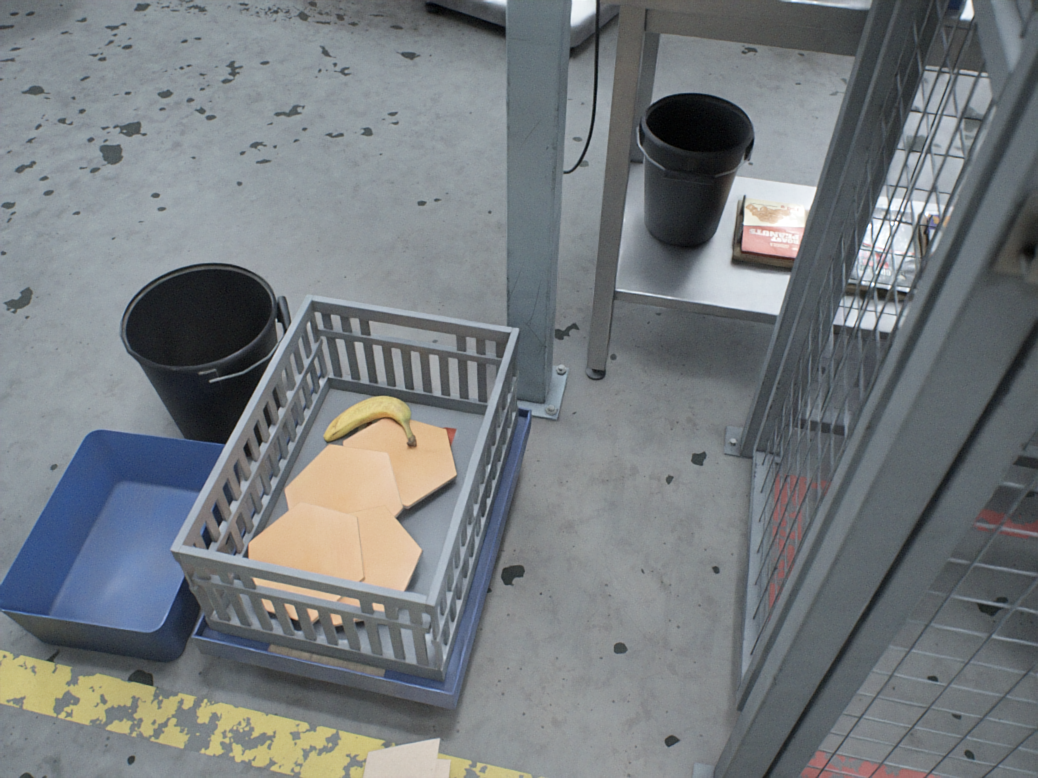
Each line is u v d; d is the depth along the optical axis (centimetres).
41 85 265.9
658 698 148.1
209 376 155.3
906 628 156.4
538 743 143.2
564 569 163.4
